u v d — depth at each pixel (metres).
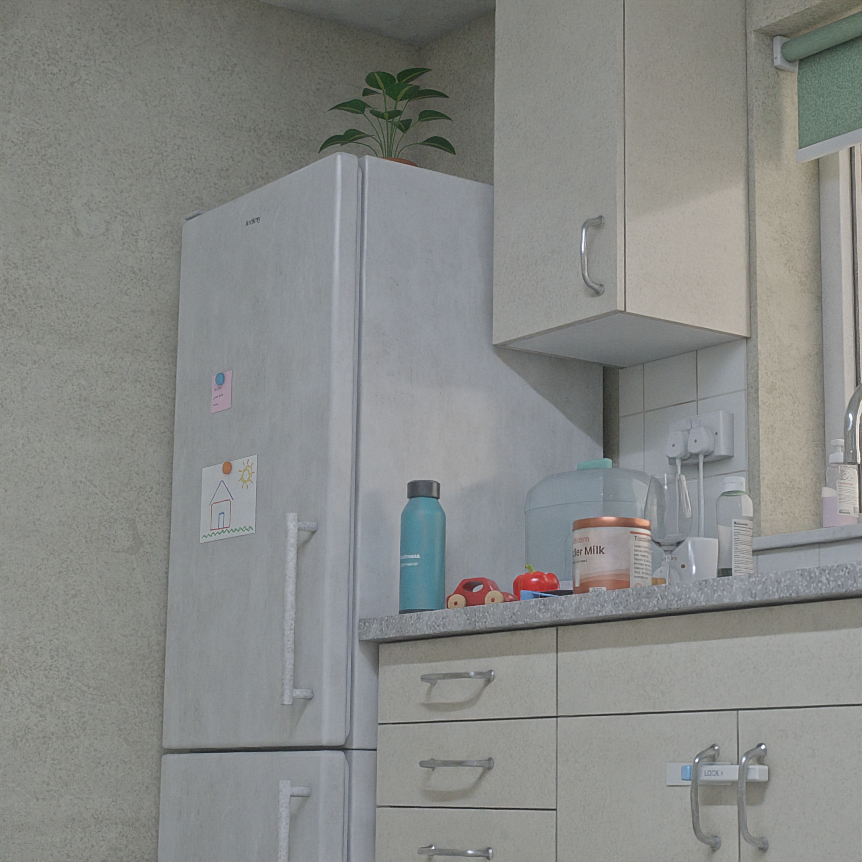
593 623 3.070
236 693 3.726
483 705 3.270
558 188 3.680
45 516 3.976
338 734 3.486
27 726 3.890
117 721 4.006
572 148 3.660
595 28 3.648
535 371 3.873
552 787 3.102
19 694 3.890
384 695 3.504
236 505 3.808
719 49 3.750
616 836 2.969
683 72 3.684
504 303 3.773
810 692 2.688
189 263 4.086
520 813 3.158
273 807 3.573
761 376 3.670
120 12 4.245
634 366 3.941
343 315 3.619
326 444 3.575
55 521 3.987
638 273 3.543
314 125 4.506
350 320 3.627
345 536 3.554
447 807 3.555
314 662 3.520
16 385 3.979
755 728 2.764
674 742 2.892
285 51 4.487
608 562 3.159
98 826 3.949
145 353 4.164
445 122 4.597
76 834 3.919
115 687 4.014
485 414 3.783
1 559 3.907
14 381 3.977
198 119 4.323
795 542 3.506
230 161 4.357
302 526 3.546
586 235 3.537
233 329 3.903
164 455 4.156
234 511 3.812
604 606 2.993
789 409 3.702
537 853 3.113
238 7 4.428
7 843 3.832
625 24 3.612
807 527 3.686
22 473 3.959
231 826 3.683
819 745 2.664
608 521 3.171
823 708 2.666
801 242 3.787
